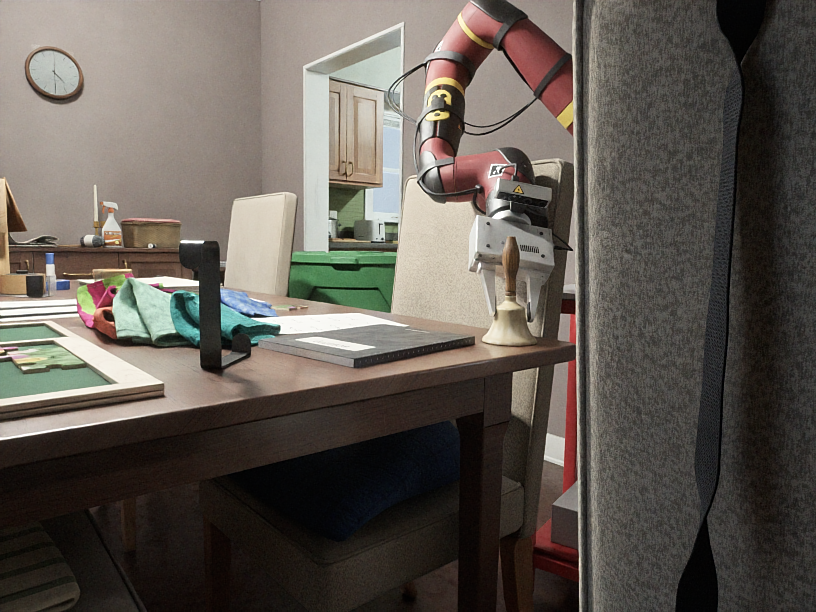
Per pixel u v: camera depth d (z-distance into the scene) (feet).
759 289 0.938
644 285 1.065
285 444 2.158
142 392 1.773
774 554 0.989
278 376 2.089
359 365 2.273
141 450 1.832
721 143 0.936
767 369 0.950
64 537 2.773
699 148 0.960
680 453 1.069
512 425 3.685
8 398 1.598
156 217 13.117
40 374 1.976
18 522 1.636
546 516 6.508
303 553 2.781
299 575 2.785
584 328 1.196
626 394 1.127
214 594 3.765
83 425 1.506
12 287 4.892
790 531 0.966
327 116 13.189
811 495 0.938
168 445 1.884
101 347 2.600
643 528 1.151
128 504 5.586
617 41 1.027
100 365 2.037
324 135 13.183
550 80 3.965
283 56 13.486
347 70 14.699
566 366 7.984
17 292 4.904
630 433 1.137
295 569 2.811
